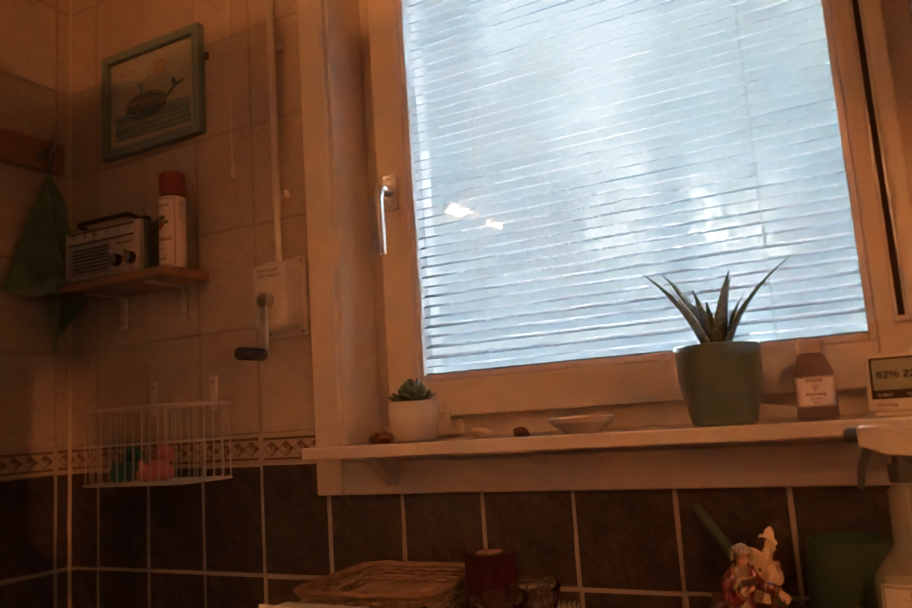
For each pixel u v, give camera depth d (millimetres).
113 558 1665
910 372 974
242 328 1557
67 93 1871
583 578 1191
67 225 1741
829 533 1013
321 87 1504
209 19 1682
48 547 1687
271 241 1542
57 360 1761
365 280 1527
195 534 1563
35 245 1701
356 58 1599
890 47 1158
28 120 1773
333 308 1442
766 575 890
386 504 1364
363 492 1375
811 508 1056
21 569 1630
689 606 1116
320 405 1435
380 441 1353
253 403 1525
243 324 1556
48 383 1735
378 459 1296
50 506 1703
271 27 1563
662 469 1140
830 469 1039
